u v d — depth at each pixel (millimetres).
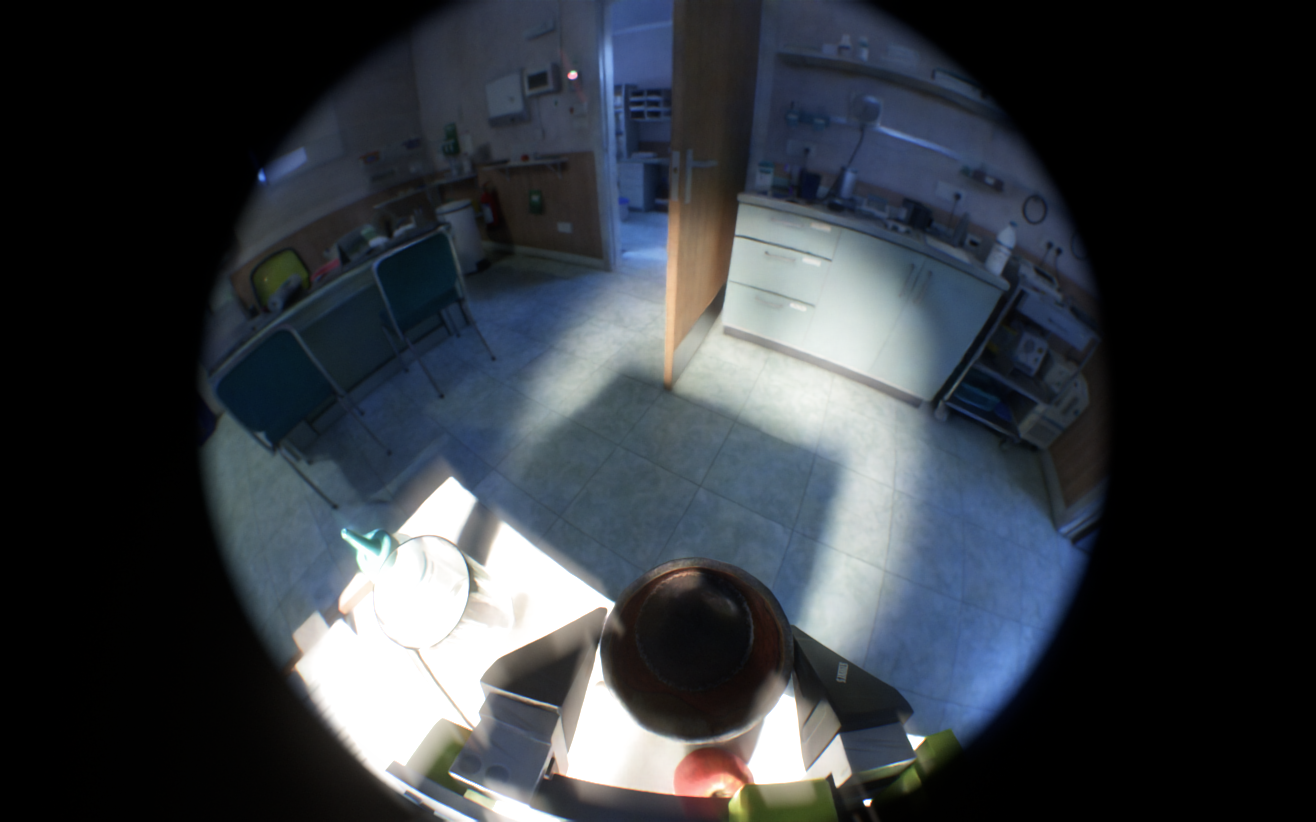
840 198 1275
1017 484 1126
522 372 1703
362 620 244
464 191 2836
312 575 839
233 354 731
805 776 60
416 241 1087
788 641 100
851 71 933
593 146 1917
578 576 982
